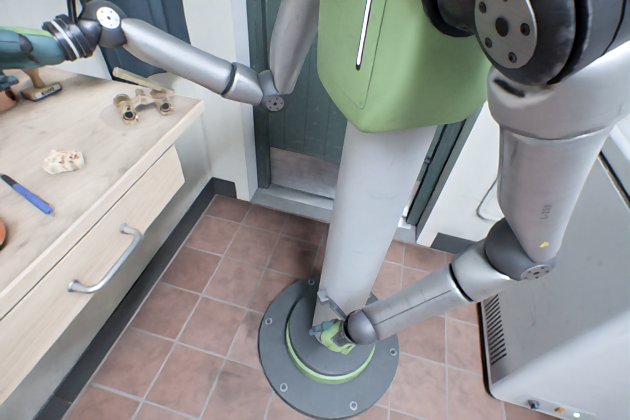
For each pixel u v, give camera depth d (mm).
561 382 932
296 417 1091
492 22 230
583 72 212
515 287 1149
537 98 238
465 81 369
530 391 1024
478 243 508
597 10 176
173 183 640
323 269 874
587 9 176
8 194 456
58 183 478
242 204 1738
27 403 907
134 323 1260
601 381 872
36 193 461
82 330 1041
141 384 1121
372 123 412
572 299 859
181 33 1020
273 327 1248
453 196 1385
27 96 609
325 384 1124
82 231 443
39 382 928
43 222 428
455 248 1590
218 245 1547
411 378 1204
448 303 527
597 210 848
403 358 1252
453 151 1346
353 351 1117
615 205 794
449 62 337
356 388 1122
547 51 202
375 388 1127
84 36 522
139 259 1248
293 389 1105
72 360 1030
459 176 1308
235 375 1163
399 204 616
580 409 1020
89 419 1043
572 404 1011
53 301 428
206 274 1435
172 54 603
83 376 1085
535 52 209
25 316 394
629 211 751
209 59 645
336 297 875
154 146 554
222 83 669
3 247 398
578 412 1034
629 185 768
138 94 592
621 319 707
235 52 1187
